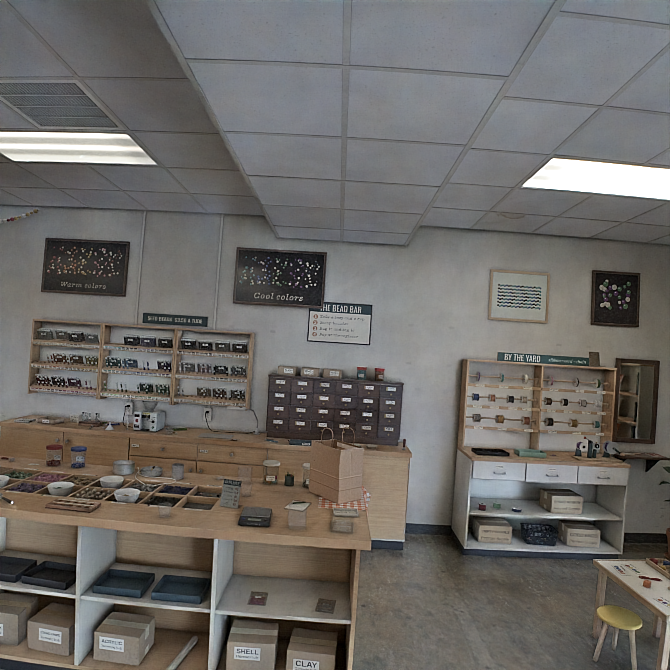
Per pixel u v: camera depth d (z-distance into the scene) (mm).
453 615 3149
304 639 2364
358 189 3134
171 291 4710
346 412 4429
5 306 4729
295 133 2356
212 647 2201
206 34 1600
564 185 3343
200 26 1557
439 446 4642
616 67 1923
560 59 1913
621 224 4113
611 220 4039
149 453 4189
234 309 4698
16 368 4712
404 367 4664
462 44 1570
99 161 3445
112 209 4738
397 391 4428
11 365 4713
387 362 4667
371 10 1437
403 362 4665
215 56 1730
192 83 1922
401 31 1528
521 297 4650
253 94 1992
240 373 4666
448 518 4624
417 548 4265
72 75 2260
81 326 4697
